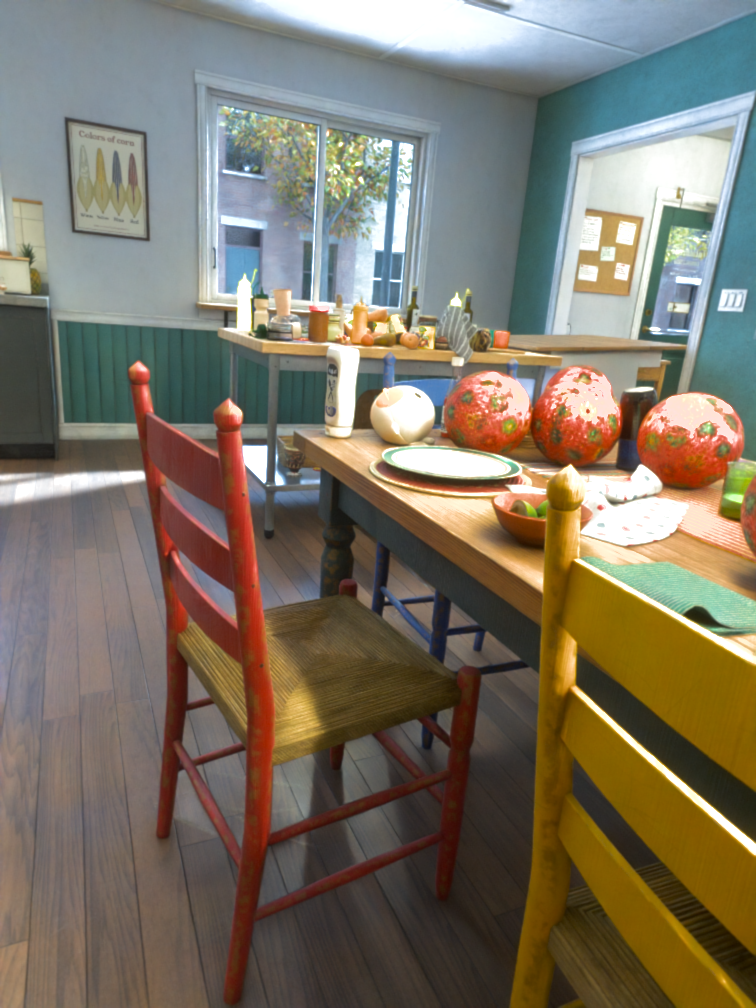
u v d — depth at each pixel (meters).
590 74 4.666
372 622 1.297
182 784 1.486
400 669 1.130
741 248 3.746
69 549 2.723
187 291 4.623
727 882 0.445
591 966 0.661
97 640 2.051
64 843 1.312
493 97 5.091
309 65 4.523
